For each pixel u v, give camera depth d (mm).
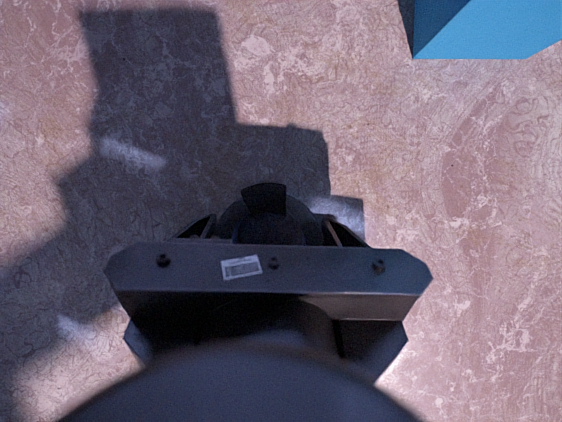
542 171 191
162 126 188
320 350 105
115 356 200
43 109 187
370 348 117
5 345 199
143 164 190
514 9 135
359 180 191
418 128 189
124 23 183
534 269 196
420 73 186
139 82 186
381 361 114
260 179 191
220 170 190
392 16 183
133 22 183
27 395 202
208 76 186
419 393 203
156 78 186
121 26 183
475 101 188
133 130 188
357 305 119
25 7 182
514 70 186
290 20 183
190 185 191
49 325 198
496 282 197
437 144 190
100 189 191
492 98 187
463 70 186
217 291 95
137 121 188
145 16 183
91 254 194
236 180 191
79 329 198
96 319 198
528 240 195
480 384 202
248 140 189
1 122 188
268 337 101
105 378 201
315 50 185
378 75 186
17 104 187
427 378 202
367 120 188
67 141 189
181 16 183
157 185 191
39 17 183
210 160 190
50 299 197
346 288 99
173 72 186
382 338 121
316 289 98
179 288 95
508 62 186
